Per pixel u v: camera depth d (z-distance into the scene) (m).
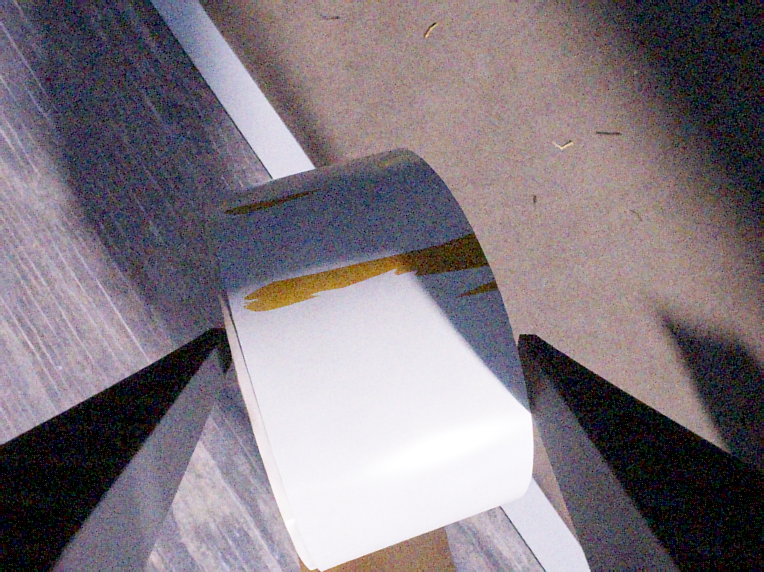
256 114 0.408
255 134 0.408
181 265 0.405
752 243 1.172
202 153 0.407
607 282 1.189
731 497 0.081
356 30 1.246
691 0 1.198
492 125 1.217
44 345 0.410
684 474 0.080
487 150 1.216
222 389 0.400
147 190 0.409
